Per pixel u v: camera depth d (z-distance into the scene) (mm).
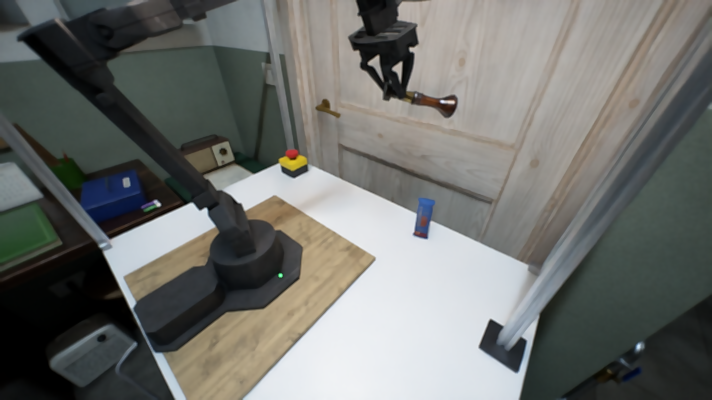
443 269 547
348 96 907
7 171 850
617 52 446
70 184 945
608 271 565
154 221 680
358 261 551
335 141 1047
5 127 436
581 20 456
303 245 590
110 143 1072
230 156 1381
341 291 492
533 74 545
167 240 622
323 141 1098
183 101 1218
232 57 1157
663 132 194
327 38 834
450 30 607
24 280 662
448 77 659
